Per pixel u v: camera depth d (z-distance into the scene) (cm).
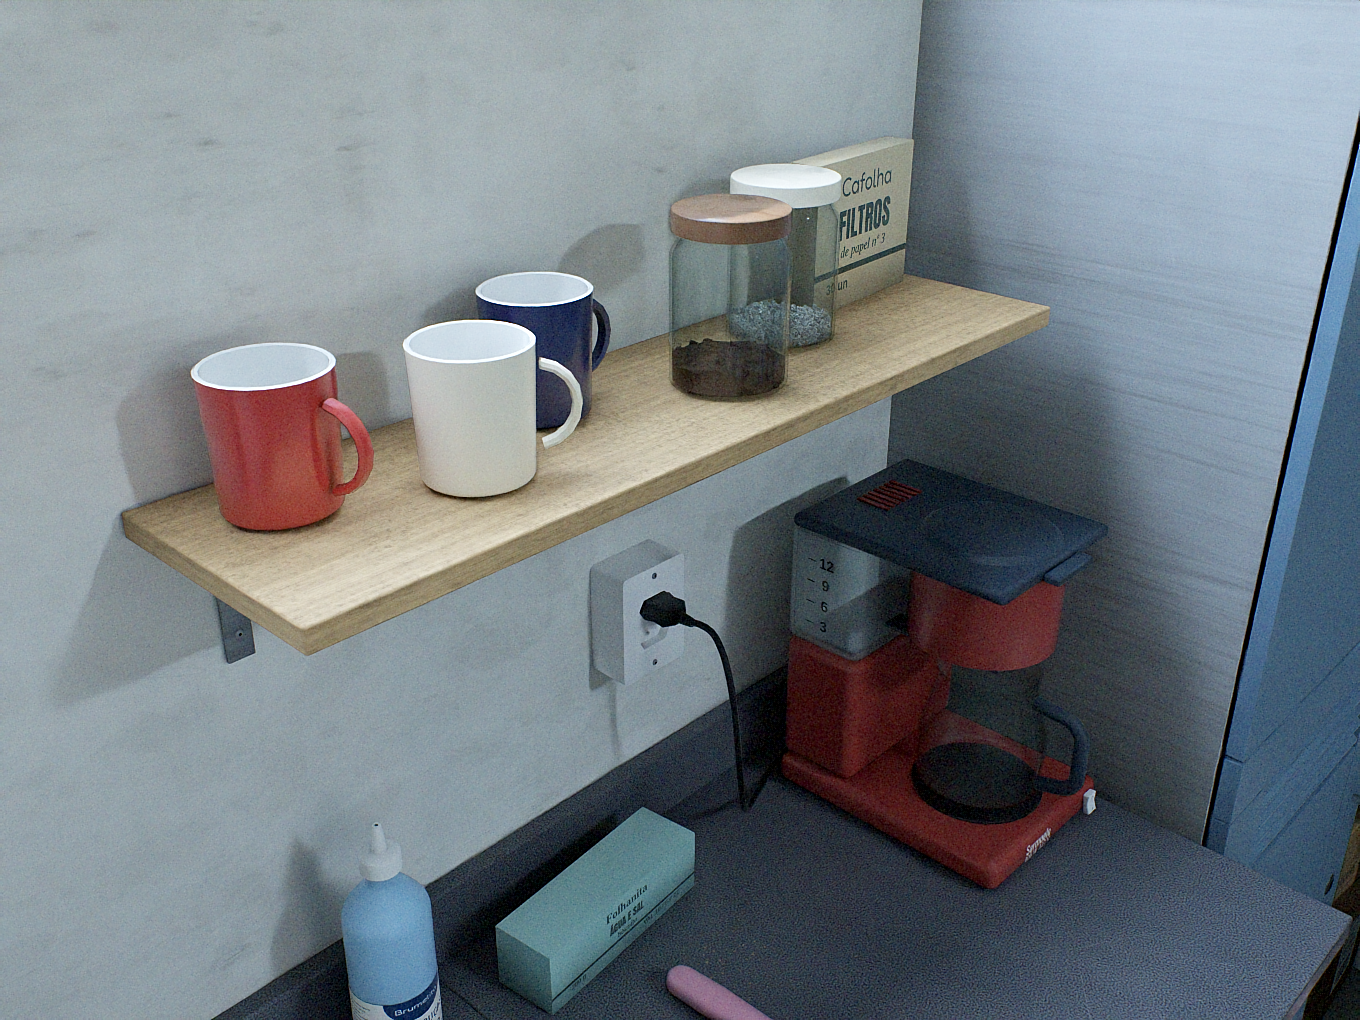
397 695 102.7
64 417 77.3
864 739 128.4
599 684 120.4
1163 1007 109.0
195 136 78.0
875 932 116.3
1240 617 122.4
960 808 125.5
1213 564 122.5
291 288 85.5
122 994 92.5
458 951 114.2
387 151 87.6
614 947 112.9
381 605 72.4
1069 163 119.9
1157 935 116.2
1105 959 113.7
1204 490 120.8
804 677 128.2
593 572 114.5
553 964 105.9
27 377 75.1
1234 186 110.7
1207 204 112.7
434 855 111.2
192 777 91.3
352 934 95.0
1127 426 124.1
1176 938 115.9
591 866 114.9
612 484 85.0
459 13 88.5
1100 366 124.0
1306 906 119.6
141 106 75.2
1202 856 125.4
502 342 85.2
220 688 90.7
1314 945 115.4
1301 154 106.4
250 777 94.8
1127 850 126.0
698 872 123.0
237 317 83.3
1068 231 122.0
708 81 107.5
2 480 75.8
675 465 87.6
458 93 90.3
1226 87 108.7
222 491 78.1
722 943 115.1
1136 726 133.8
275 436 75.6
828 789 130.1
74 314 76.0
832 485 138.7
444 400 79.5
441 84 89.1
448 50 88.7
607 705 122.2
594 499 83.0
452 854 112.8
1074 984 111.1
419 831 109.1
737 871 123.2
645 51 101.5
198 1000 97.6
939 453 139.8
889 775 130.4
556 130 97.5
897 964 113.0
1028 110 121.0
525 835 117.0
